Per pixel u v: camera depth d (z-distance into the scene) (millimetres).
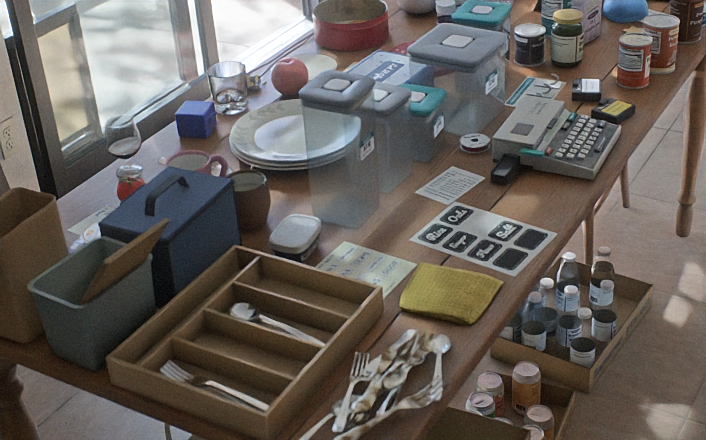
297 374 1628
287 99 2440
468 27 2287
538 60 2503
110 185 2160
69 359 1687
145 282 1701
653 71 2430
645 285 2917
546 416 2433
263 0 5083
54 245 1744
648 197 3414
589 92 2329
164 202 1806
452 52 2183
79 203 2107
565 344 2736
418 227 1960
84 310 1602
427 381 1605
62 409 2740
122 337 1690
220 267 1823
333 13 2776
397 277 1831
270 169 2134
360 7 2776
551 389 2619
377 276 1837
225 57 4548
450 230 1943
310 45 2690
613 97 2348
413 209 2013
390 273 1842
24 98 3433
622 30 2649
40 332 1757
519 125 2139
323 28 2642
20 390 1978
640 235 3237
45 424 2697
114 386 1640
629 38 2364
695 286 3008
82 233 1928
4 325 1733
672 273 3066
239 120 2277
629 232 3254
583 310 2608
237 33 4762
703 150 3642
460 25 2300
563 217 1958
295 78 2415
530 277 1810
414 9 2784
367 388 1596
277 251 1871
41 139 3488
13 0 3245
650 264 3110
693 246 3172
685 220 3177
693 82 2964
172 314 1733
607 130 2168
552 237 1905
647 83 2387
